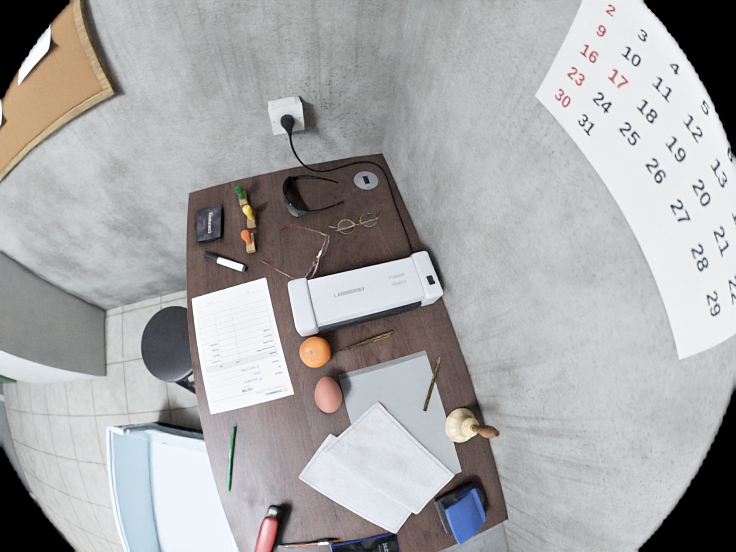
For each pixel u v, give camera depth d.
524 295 0.396
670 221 0.146
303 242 0.739
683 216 0.130
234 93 0.563
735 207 0.057
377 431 0.562
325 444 0.543
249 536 0.443
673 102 0.098
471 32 0.323
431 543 0.458
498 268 0.452
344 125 0.760
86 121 0.430
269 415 0.567
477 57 0.338
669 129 0.117
